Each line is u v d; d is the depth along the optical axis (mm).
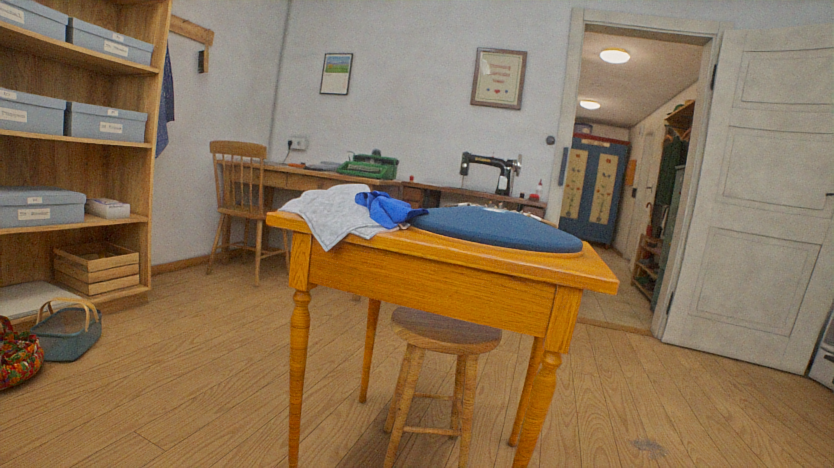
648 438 1299
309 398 1378
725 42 2013
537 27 2464
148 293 2052
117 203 1715
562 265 698
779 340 2023
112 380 1223
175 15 2094
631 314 2930
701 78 2238
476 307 751
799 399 1702
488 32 2576
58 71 1583
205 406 1211
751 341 2090
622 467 1135
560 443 1261
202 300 2105
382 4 2796
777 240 1997
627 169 6354
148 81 1741
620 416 1450
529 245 754
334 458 1086
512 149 2627
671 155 3566
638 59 3451
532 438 740
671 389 1702
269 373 1500
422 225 839
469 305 755
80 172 1776
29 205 1305
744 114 2011
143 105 1767
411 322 1032
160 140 2084
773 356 2042
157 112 1752
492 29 2565
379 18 2817
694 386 1745
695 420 1432
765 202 2006
